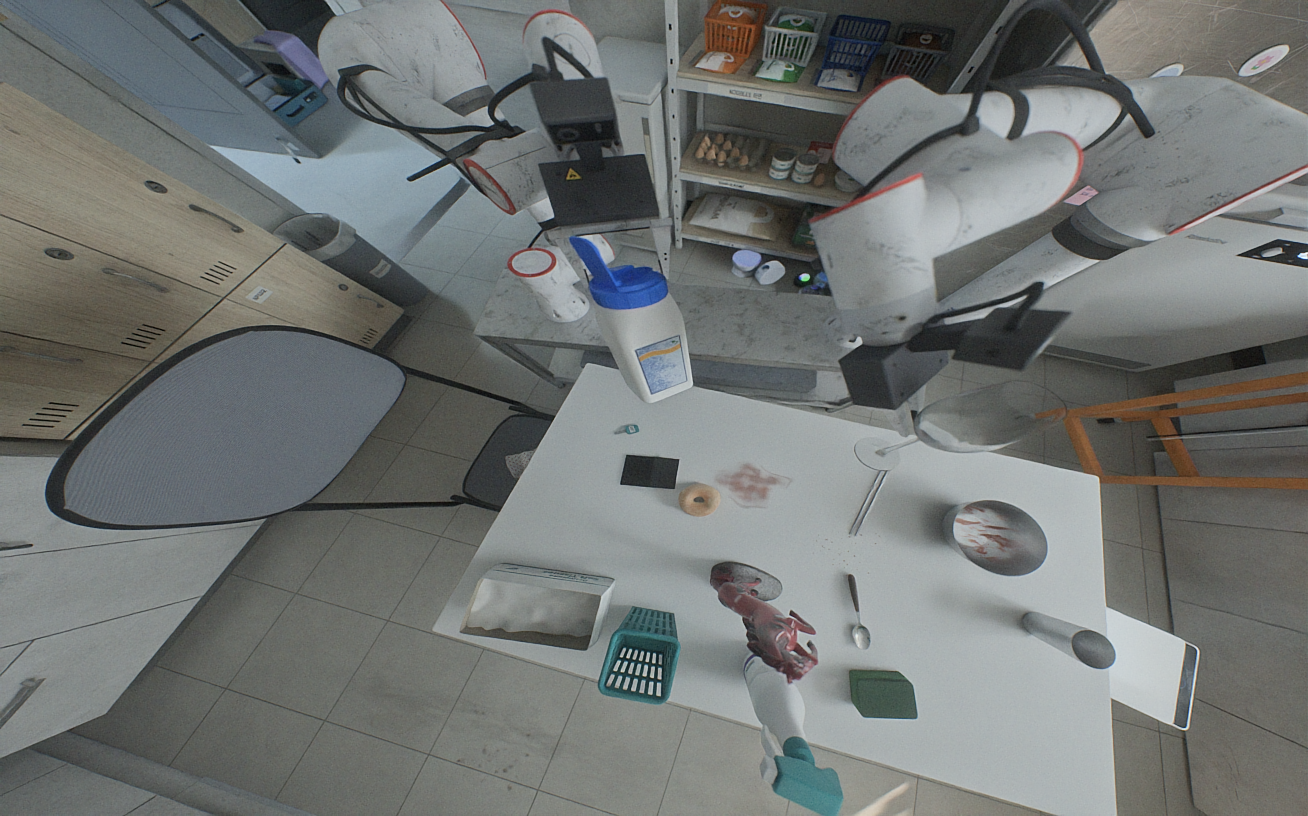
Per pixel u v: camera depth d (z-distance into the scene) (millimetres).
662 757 1055
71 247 755
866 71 1015
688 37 1154
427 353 1572
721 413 718
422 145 450
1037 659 564
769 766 341
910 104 254
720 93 1045
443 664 1136
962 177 230
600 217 363
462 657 1143
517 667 1135
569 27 316
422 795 1016
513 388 1512
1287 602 1003
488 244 1822
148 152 986
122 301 842
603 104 269
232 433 503
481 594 550
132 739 1055
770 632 384
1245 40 562
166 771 1016
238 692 1101
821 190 1312
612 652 475
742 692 543
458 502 954
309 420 584
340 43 441
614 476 667
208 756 1042
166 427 446
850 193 1308
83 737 1051
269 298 1094
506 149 392
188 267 918
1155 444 1454
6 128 650
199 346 450
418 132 392
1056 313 237
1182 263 981
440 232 1850
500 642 563
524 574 562
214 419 483
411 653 1146
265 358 505
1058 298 1225
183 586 1056
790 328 938
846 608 588
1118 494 1374
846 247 247
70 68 838
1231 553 1135
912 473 677
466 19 1181
